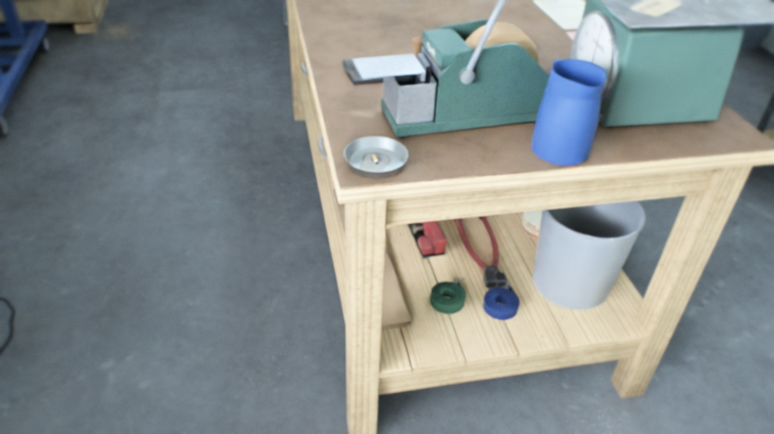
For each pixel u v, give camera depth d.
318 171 2.179
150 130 2.852
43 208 2.399
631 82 1.254
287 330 1.978
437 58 1.198
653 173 1.257
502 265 1.844
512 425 1.743
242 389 1.804
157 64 3.360
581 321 1.686
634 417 1.777
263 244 2.284
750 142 1.302
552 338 1.637
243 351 1.908
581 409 1.791
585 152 1.202
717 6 1.205
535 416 1.768
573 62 1.185
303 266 2.203
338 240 1.904
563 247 1.599
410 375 1.591
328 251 2.267
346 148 1.192
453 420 1.749
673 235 1.509
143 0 4.050
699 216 1.411
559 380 1.866
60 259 2.188
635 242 2.365
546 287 1.724
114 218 2.368
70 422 1.704
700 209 1.405
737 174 1.342
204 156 2.706
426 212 1.266
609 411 1.789
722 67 1.267
